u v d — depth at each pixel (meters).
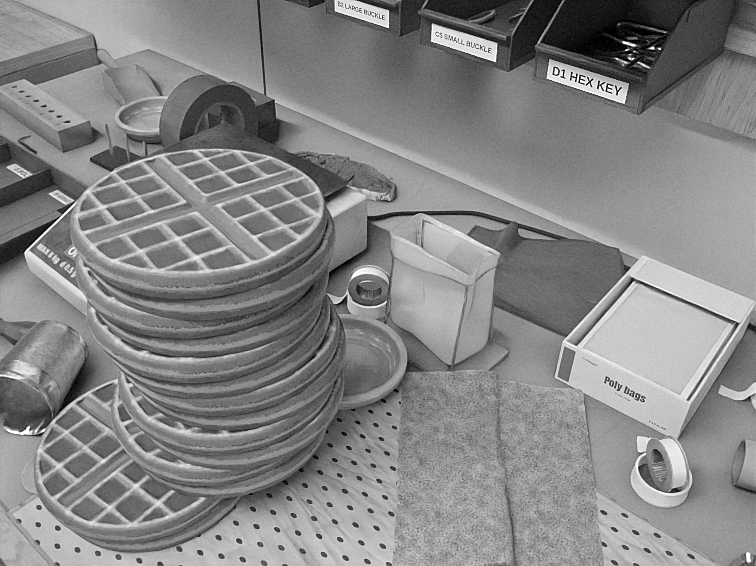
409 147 1.117
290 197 0.542
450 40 0.716
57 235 0.850
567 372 0.749
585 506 0.635
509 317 0.839
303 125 1.202
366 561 0.597
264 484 0.599
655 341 0.756
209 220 0.519
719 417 0.726
